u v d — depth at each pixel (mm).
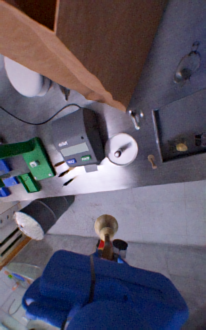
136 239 1837
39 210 1309
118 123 377
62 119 328
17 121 511
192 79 278
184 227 1451
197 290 1120
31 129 505
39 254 2167
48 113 444
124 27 112
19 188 744
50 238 2493
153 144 369
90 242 2137
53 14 182
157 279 166
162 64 284
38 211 1295
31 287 132
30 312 108
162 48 273
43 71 179
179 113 311
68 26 57
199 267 1276
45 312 110
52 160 543
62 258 173
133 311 91
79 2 55
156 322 115
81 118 301
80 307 121
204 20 237
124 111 351
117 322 80
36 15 164
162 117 328
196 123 309
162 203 1407
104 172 477
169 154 363
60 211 1544
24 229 1433
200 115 299
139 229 1721
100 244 2043
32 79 340
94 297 129
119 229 1868
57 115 436
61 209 1563
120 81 172
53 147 508
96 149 352
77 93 378
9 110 500
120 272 166
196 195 1231
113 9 82
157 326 114
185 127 320
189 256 1402
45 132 487
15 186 749
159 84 302
